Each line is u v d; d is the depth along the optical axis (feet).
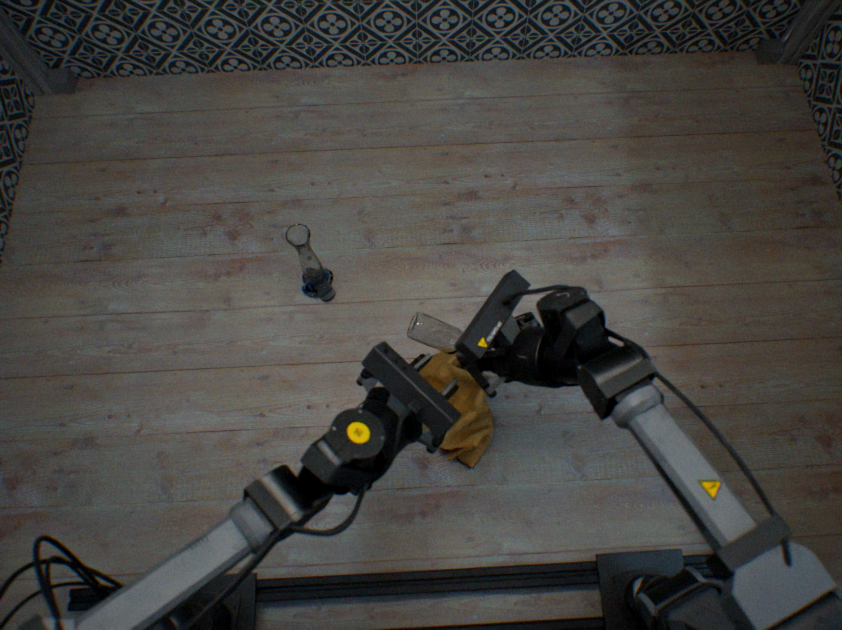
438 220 3.859
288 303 3.670
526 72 4.254
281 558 3.185
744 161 4.006
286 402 3.465
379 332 3.607
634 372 2.099
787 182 3.952
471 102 4.168
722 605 1.827
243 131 4.090
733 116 4.128
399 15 3.887
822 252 3.781
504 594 3.125
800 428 3.411
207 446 3.382
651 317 3.637
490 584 3.050
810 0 3.875
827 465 3.342
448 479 3.320
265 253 3.782
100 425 3.421
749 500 3.280
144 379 3.511
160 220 3.862
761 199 3.909
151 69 4.197
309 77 4.242
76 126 4.107
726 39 4.208
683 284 3.709
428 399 2.311
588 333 2.262
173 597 1.870
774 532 1.782
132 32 3.896
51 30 3.845
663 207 3.890
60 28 3.835
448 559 3.183
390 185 3.946
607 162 4.004
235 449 3.376
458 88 4.208
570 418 3.433
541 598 3.119
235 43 4.027
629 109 4.147
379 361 2.357
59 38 3.907
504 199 3.910
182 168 3.992
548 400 3.468
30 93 4.128
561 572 3.084
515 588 3.135
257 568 3.168
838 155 3.891
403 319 3.634
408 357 3.555
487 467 3.342
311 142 4.059
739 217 3.865
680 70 4.260
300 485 2.175
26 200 3.913
